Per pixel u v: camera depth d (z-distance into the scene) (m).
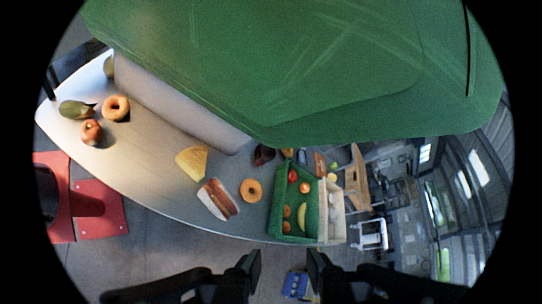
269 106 0.190
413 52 0.053
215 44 0.113
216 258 0.985
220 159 0.527
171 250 0.770
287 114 0.193
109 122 0.256
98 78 0.225
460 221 2.066
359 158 1.906
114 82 0.279
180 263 0.764
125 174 0.266
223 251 1.061
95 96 0.218
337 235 0.853
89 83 0.196
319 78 0.117
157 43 0.118
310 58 0.101
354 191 1.393
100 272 0.271
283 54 0.106
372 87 0.098
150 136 0.358
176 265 0.733
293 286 1.219
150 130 0.363
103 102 0.243
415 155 3.972
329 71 0.105
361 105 0.125
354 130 0.167
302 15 0.068
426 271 2.316
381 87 0.093
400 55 0.061
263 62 0.122
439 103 0.068
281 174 0.661
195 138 0.481
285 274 1.357
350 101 0.125
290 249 1.586
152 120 0.376
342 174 3.932
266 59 0.117
